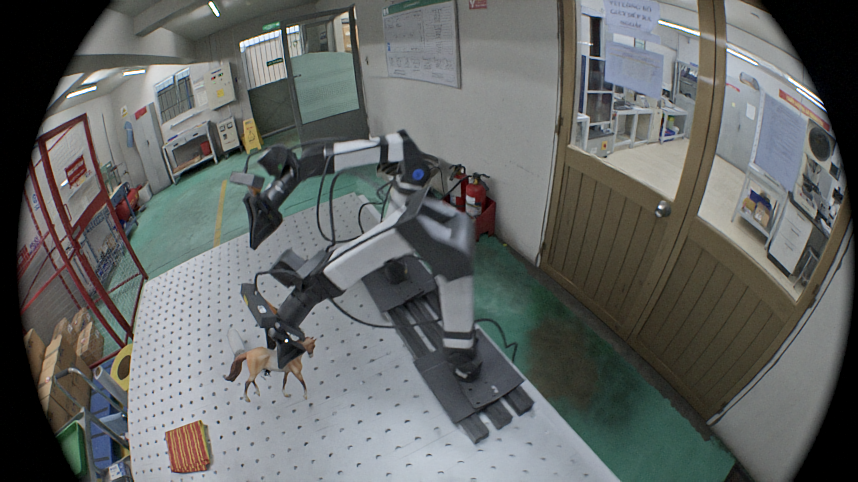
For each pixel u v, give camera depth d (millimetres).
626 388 1401
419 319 889
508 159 1984
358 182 3319
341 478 584
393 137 722
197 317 966
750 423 780
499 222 2362
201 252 2581
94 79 1349
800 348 519
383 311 911
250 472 565
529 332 1760
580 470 558
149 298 1050
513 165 1966
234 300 1031
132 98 3091
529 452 616
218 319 960
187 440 581
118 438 567
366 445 652
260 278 1117
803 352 498
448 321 593
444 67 2073
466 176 2252
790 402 532
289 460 608
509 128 1846
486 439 653
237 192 3534
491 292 2016
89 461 291
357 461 620
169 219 3284
